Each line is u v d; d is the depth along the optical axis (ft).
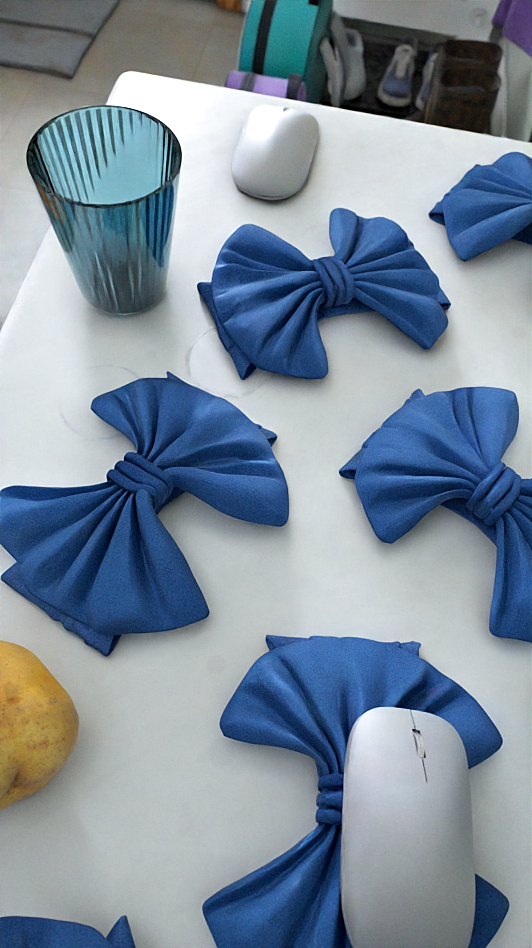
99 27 6.890
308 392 1.590
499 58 5.425
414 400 1.548
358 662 1.229
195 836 1.154
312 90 5.312
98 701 1.243
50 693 1.069
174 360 1.606
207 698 1.259
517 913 1.135
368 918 0.961
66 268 1.713
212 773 1.201
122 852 1.136
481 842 1.181
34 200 5.730
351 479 1.492
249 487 1.364
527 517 1.384
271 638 1.289
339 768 1.148
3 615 1.303
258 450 1.443
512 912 1.136
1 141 6.035
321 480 1.486
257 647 1.309
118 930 1.024
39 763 1.038
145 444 1.390
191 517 1.424
